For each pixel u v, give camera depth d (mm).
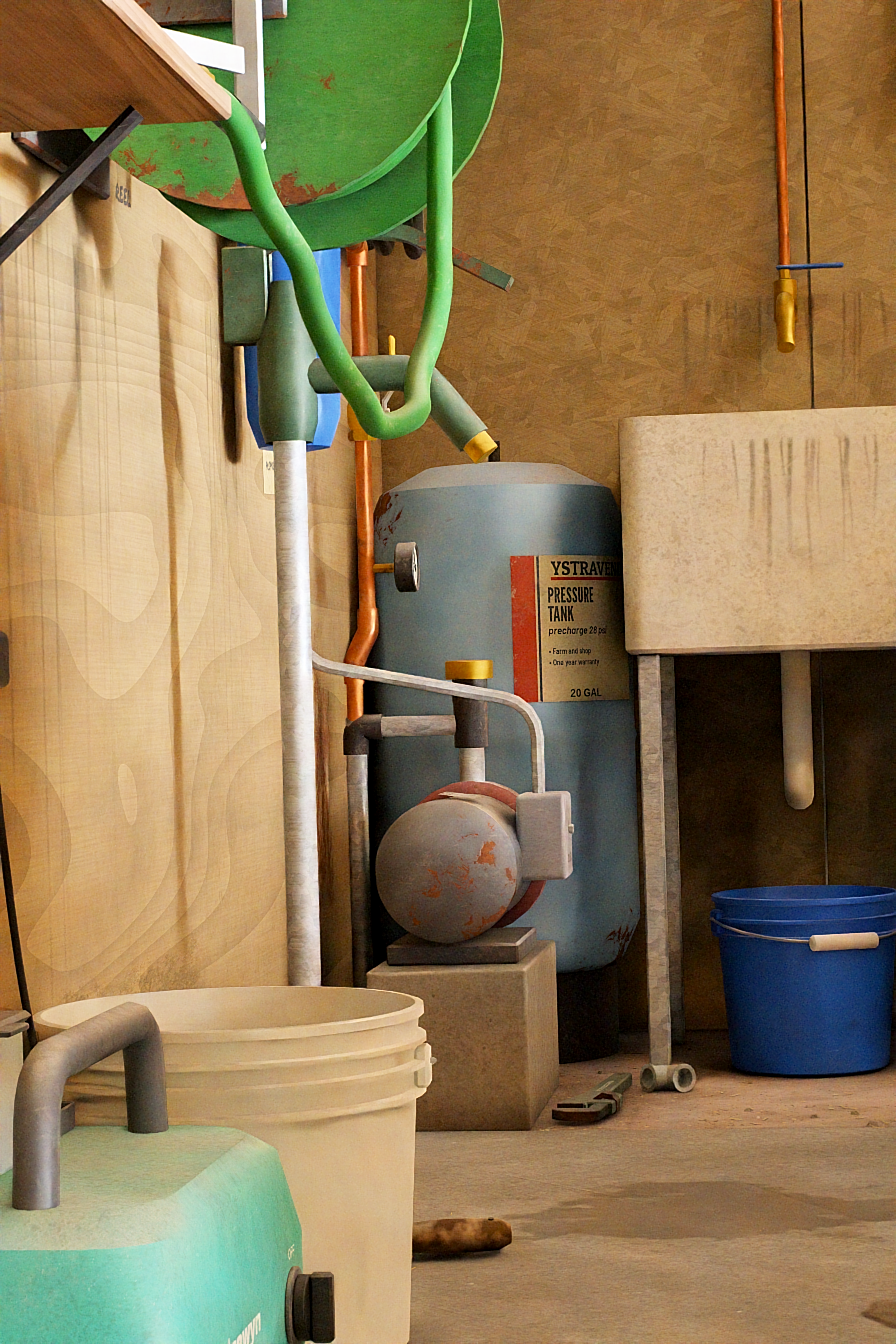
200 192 2264
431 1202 2771
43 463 2326
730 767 4101
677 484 3583
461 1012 3231
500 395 4147
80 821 2409
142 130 2272
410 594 3792
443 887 3245
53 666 2338
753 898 3792
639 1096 3472
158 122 1967
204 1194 1589
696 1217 2653
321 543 3635
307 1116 2033
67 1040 1569
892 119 4072
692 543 3581
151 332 2725
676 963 3968
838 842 4080
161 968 2687
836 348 4082
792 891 3808
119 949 2529
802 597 3562
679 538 3583
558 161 4136
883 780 4072
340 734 3736
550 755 3756
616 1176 2888
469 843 3242
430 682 3378
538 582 3753
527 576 3749
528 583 3749
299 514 2721
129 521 2614
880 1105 3342
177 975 2747
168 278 2804
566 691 3766
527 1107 3221
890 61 4072
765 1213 2663
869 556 3551
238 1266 1608
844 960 3579
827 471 3558
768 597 3568
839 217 4082
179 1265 1495
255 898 3143
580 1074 3685
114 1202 1528
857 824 4077
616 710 3832
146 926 2633
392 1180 2106
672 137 4114
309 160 2253
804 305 4088
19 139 2258
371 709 3890
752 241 4098
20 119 1943
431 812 3257
